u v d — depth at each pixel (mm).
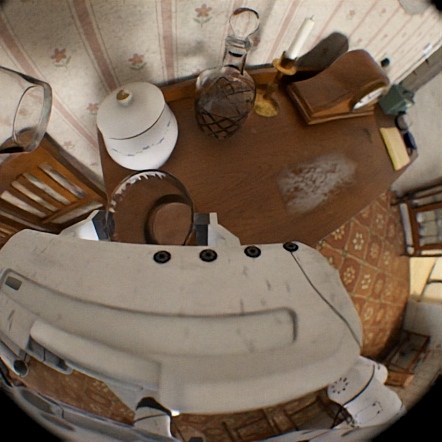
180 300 58
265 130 402
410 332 901
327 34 295
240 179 369
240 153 381
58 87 220
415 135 956
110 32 181
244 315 55
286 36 306
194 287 64
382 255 1317
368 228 1343
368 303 1196
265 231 355
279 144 399
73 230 98
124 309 52
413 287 1322
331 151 420
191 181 356
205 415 790
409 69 411
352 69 286
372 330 1135
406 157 491
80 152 455
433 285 1130
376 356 1052
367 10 165
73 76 222
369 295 1214
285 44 334
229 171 370
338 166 414
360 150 442
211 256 79
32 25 68
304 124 424
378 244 1331
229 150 379
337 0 168
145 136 229
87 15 125
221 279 68
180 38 258
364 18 200
